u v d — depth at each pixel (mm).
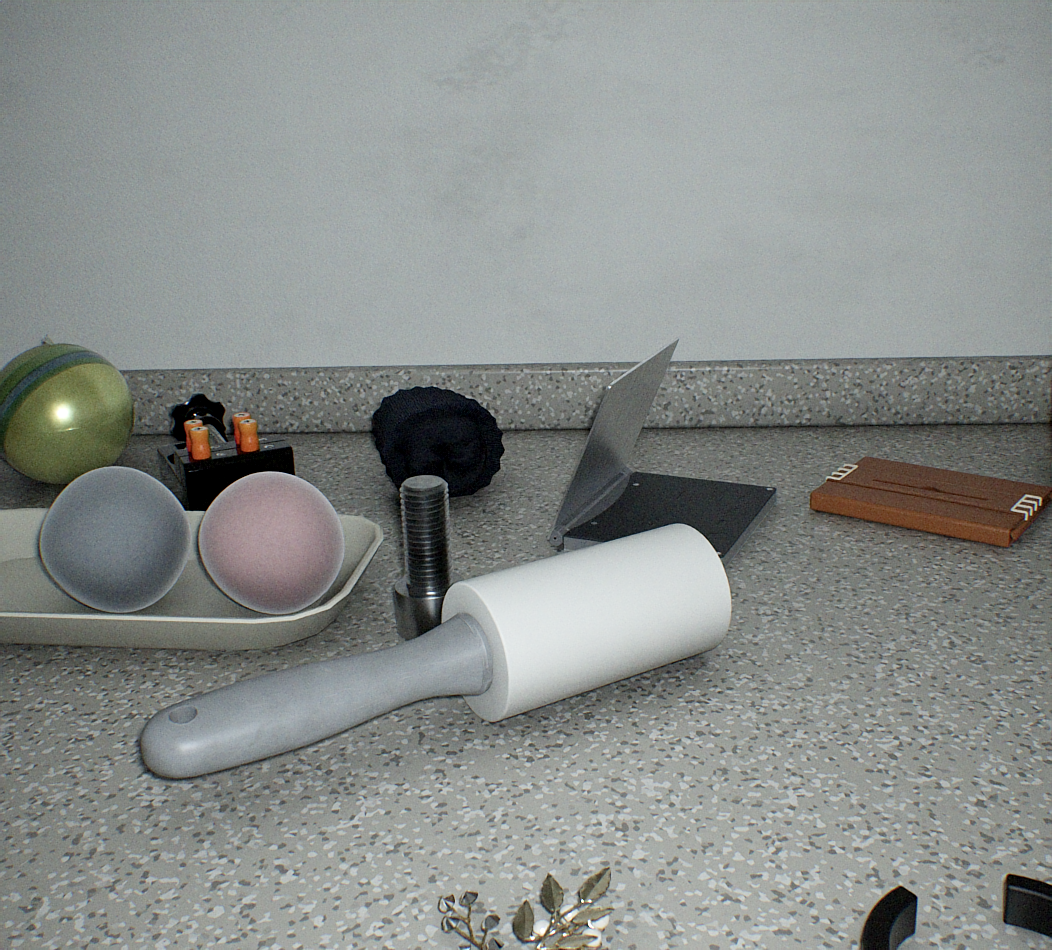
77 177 802
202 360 835
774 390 801
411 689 451
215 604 573
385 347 825
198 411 765
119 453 747
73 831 421
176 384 822
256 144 789
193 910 381
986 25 744
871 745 455
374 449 793
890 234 784
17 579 606
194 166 795
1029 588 574
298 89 777
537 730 472
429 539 533
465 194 791
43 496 730
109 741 474
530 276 805
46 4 770
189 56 775
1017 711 474
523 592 466
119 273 820
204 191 800
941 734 461
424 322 818
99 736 478
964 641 528
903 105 760
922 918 368
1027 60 748
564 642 464
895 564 603
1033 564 598
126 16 769
